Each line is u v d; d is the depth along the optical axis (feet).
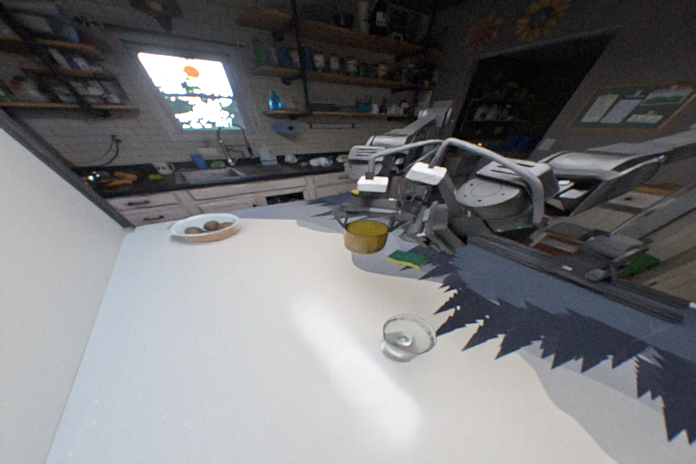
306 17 4.445
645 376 1.260
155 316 1.632
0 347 1.017
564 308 1.723
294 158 6.911
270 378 1.240
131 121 4.742
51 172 2.159
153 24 4.004
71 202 2.171
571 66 9.359
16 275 1.274
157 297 1.809
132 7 3.776
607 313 1.680
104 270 2.024
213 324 1.570
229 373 1.264
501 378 1.246
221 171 6.001
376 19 5.012
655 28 3.731
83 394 1.163
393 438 1.007
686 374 1.272
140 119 4.788
